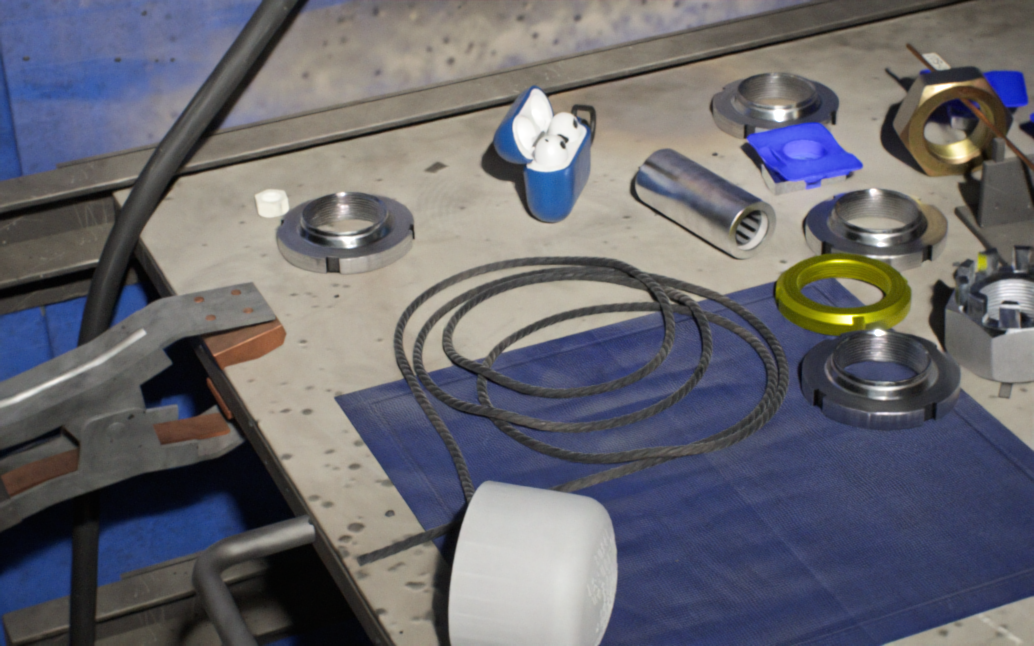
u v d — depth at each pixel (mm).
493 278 916
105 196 1000
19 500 853
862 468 791
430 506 779
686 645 711
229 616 741
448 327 876
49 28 960
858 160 965
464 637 679
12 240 992
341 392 846
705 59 1093
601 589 681
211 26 990
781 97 1049
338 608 1131
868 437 808
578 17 1067
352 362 864
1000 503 772
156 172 944
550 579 667
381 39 1028
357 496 788
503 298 902
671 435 812
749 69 1081
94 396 845
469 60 1053
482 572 672
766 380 842
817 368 834
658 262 924
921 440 805
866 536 757
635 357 858
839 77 1071
